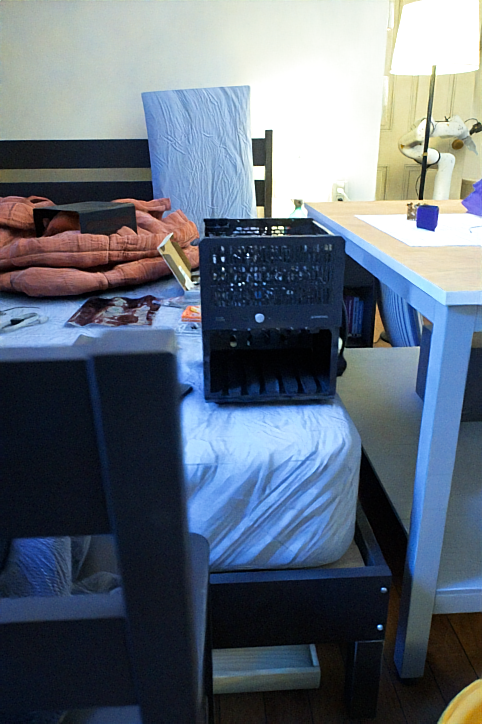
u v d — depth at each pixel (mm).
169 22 2413
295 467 881
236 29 2436
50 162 2488
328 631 960
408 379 1922
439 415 894
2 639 286
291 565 952
